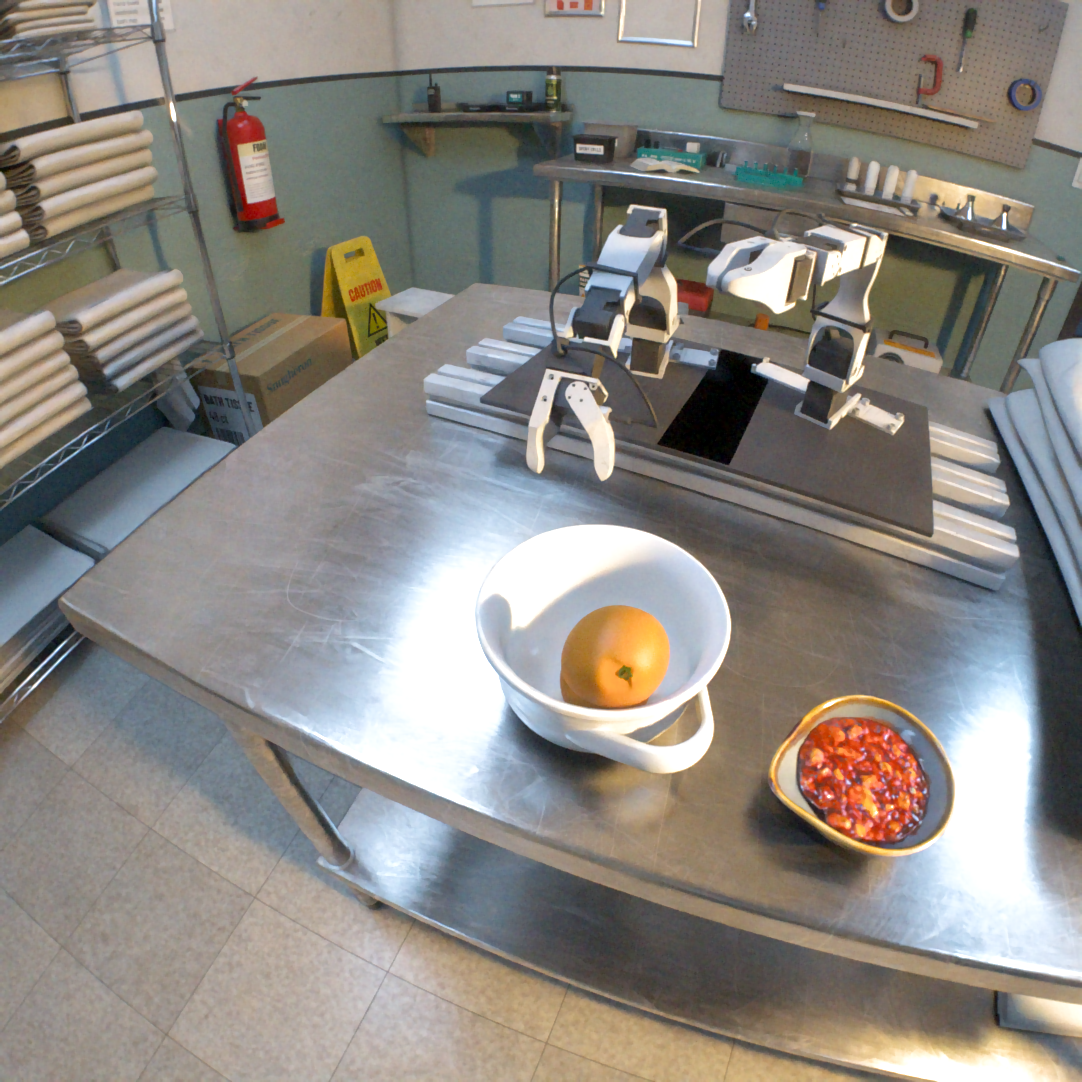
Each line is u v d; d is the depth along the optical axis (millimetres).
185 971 896
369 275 2267
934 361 1959
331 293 2267
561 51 2101
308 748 345
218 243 1856
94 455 1651
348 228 2464
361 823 901
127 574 431
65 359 1147
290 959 940
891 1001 692
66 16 836
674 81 2046
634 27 1949
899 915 262
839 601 427
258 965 924
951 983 699
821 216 390
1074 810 295
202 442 1733
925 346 2015
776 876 282
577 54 2091
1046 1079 574
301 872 1066
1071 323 1992
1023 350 1670
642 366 576
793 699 365
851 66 1762
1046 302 1549
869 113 1846
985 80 1601
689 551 465
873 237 386
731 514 499
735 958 757
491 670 379
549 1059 843
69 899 956
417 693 365
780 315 2520
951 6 1491
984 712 352
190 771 1205
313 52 1886
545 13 2005
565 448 557
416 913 802
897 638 401
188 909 983
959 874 275
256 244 2019
